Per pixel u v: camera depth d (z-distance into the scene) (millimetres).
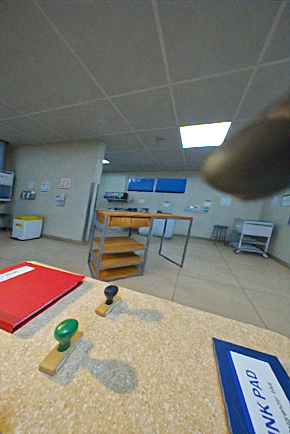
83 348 192
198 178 3501
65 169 2390
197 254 2256
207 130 1739
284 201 2341
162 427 128
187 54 911
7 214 2904
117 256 1451
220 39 819
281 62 913
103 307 256
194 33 801
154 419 133
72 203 2339
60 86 1246
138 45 882
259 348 212
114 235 3176
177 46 871
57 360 166
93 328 224
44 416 129
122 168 3844
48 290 286
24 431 120
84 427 125
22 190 2751
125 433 123
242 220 2544
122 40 862
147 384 158
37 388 148
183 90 1188
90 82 1181
